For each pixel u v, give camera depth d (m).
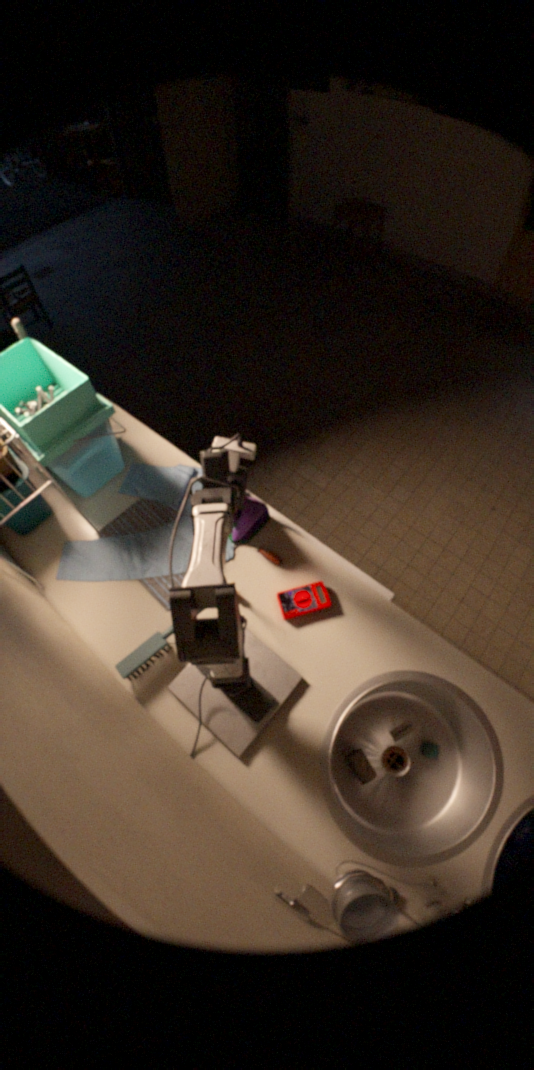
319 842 0.731
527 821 0.772
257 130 5.369
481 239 2.980
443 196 2.920
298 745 0.830
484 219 2.846
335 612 0.981
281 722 0.856
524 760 0.787
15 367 1.054
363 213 3.155
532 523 2.095
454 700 0.882
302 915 0.417
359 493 2.224
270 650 0.922
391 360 2.806
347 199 3.475
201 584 0.540
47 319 3.097
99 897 0.166
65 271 3.689
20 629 0.616
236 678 0.771
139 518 1.131
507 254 2.926
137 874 0.282
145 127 3.825
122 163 4.296
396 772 0.919
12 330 3.129
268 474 2.308
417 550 2.035
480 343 2.911
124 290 3.415
